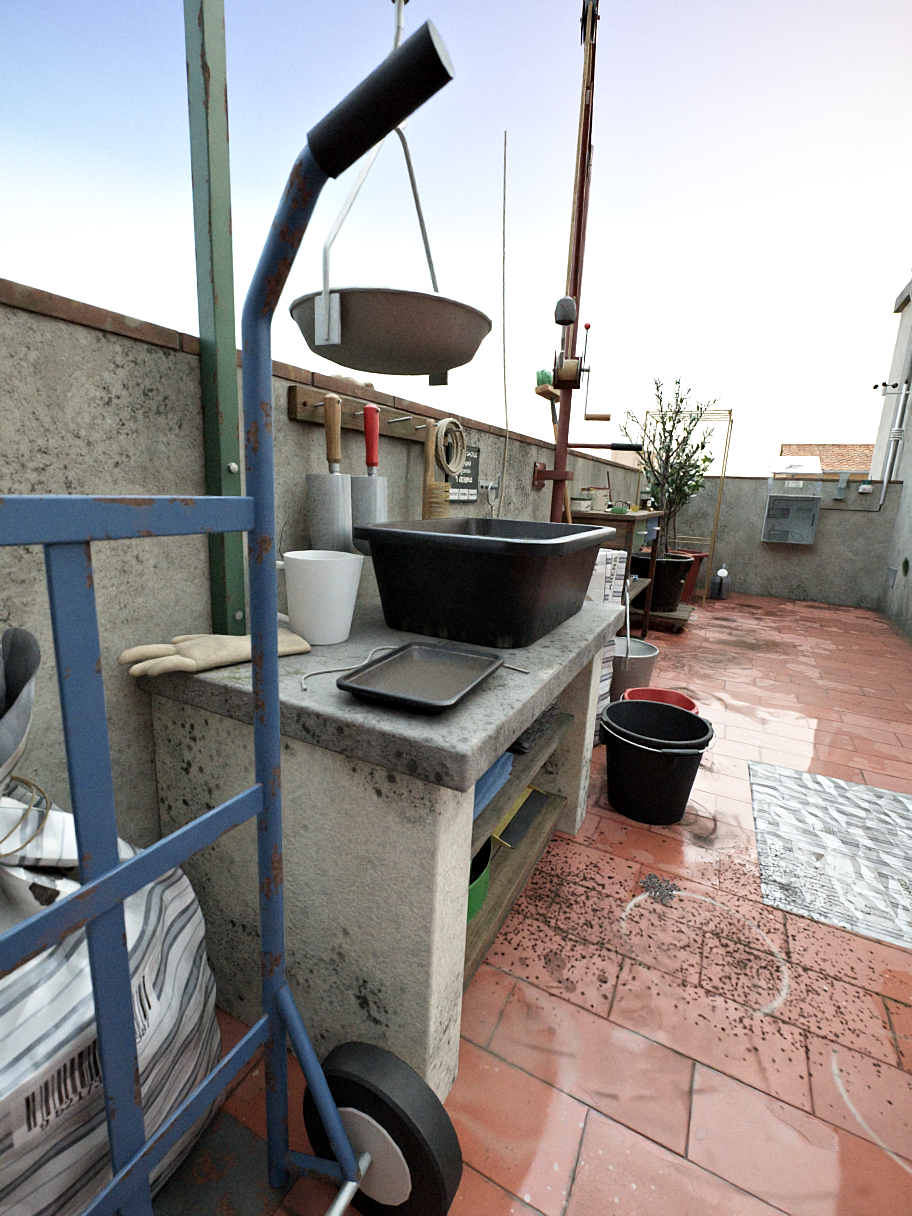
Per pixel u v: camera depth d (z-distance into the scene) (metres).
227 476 0.870
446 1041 0.744
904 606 3.924
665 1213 0.665
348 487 1.048
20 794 0.556
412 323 0.605
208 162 0.771
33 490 0.670
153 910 0.578
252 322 0.457
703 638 3.389
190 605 0.888
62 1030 0.451
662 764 1.383
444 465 1.436
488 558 0.886
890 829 1.473
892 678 2.769
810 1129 0.761
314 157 0.401
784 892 1.218
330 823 0.705
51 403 0.673
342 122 0.385
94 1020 0.464
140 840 0.867
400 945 0.683
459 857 0.694
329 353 0.677
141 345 0.760
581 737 1.333
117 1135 0.459
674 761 1.372
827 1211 0.673
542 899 1.164
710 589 5.210
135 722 0.829
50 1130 0.448
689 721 1.545
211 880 0.846
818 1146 0.741
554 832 1.390
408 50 0.354
